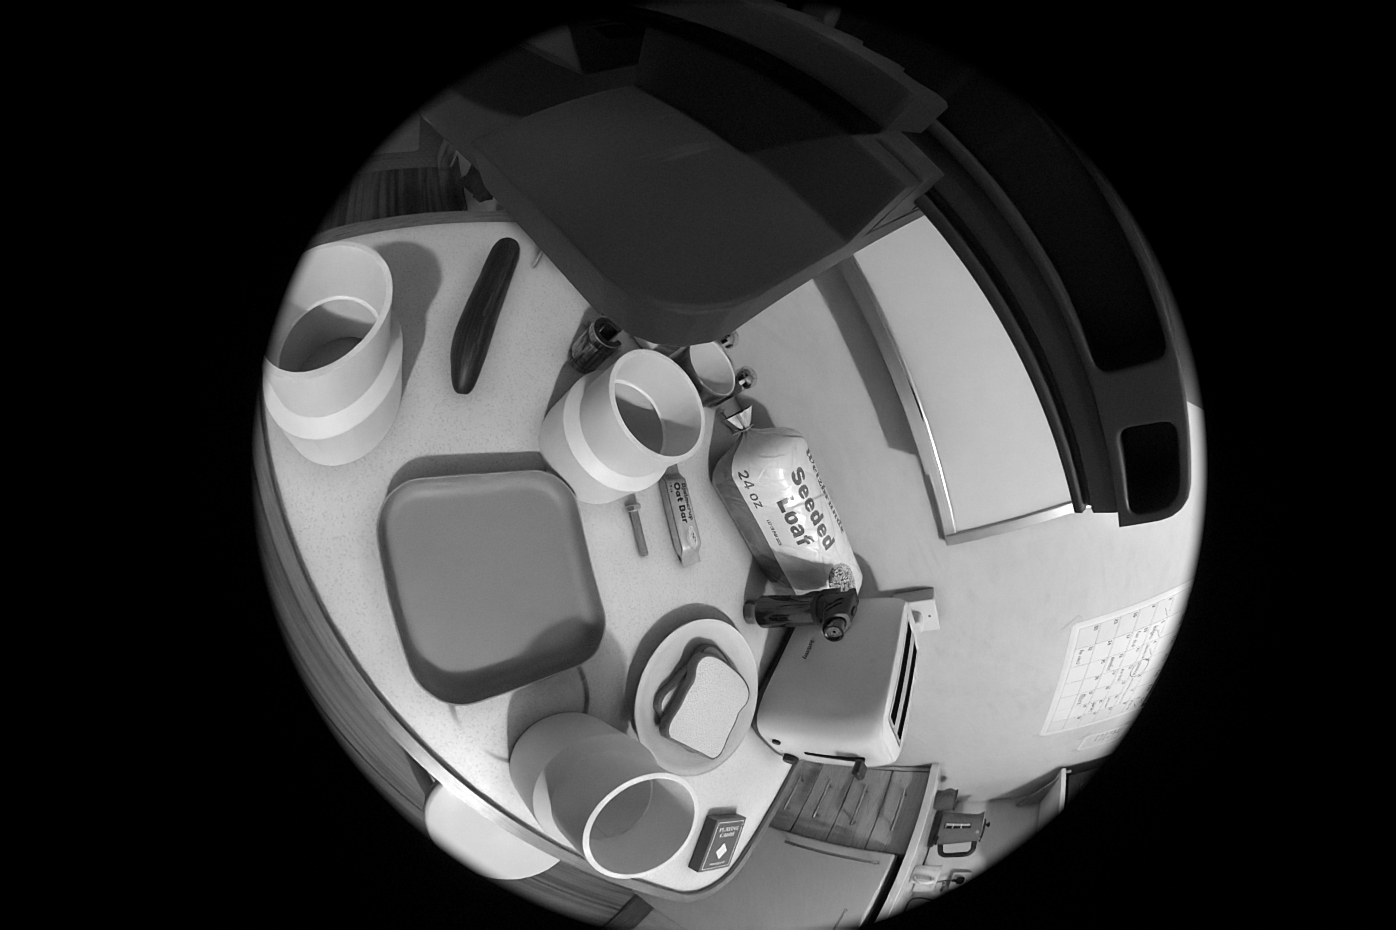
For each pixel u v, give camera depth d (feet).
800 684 1.280
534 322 1.011
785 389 1.735
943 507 1.477
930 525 1.603
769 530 1.440
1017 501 1.265
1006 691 1.645
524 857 0.760
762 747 1.278
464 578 0.665
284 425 0.244
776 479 1.330
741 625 1.428
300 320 0.269
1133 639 0.935
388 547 0.517
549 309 1.070
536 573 0.830
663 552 1.222
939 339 1.219
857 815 2.239
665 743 0.912
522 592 0.780
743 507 1.453
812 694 1.201
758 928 1.043
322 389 0.271
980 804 2.214
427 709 0.457
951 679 1.874
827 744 1.034
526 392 0.947
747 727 1.175
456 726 0.495
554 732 0.616
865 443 1.631
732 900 1.478
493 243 0.895
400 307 0.614
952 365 1.232
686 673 1.053
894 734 1.021
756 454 1.348
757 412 1.872
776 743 1.175
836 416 1.655
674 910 1.383
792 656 1.464
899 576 1.812
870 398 1.530
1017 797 1.907
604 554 1.032
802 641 1.529
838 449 1.719
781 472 1.325
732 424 1.482
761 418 1.875
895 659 1.174
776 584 1.586
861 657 1.258
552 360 1.047
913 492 1.592
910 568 1.756
